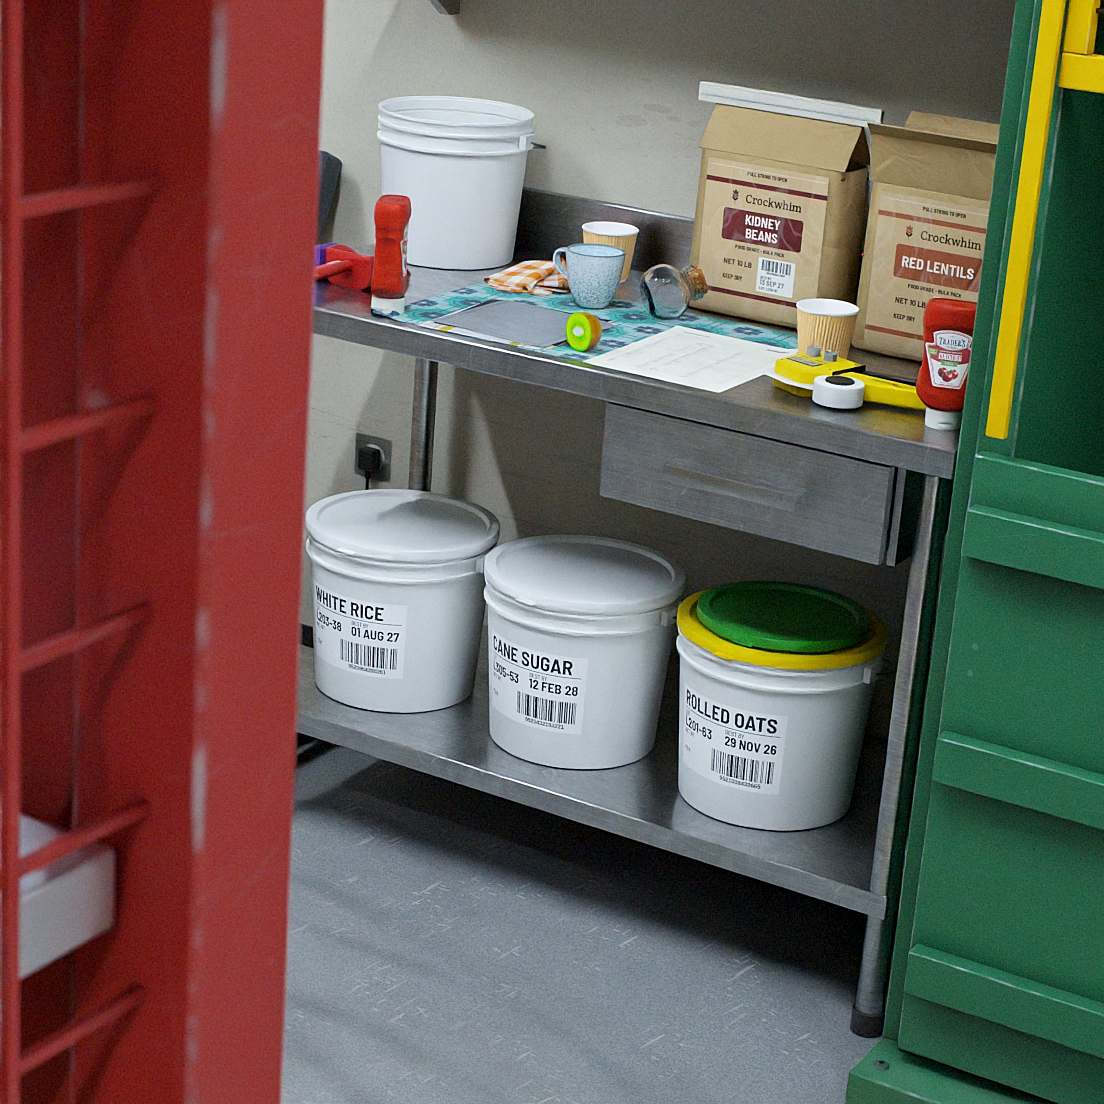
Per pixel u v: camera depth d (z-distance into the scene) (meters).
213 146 0.541
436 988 3.584
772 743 3.587
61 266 0.590
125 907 0.611
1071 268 3.089
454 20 4.140
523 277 3.872
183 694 0.584
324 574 3.921
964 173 3.507
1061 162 2.967
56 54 0.575
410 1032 3.463
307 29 0.559
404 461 4.414
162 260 0.556
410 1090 3.322
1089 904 3.122
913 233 3.572
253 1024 0.633
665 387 3.402
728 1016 3.569
